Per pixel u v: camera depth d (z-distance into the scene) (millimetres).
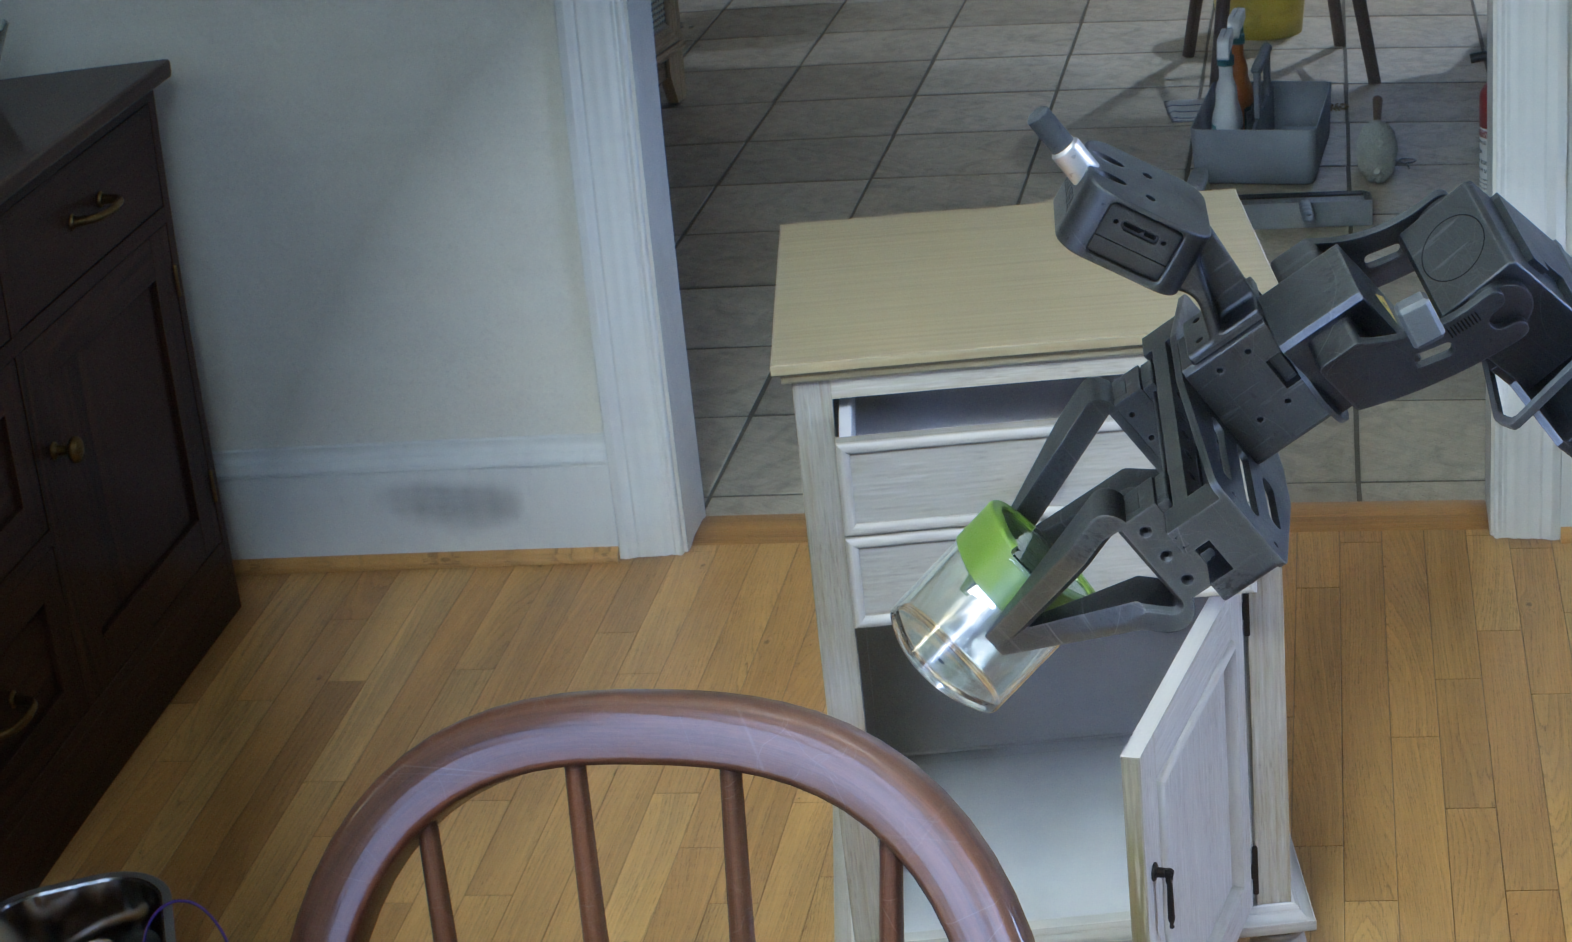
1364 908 2871
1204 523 904
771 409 4161
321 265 3487
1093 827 2798
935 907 1301
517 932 2848
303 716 3295
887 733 2924
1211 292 936
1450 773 3121
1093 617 956
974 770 2907
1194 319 955
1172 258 905
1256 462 963
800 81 5923
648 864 2970
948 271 2513
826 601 2436
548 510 3648
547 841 3016
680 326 3648
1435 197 947
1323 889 2906
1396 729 3215
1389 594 3535
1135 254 905
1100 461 2308
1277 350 939
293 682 3378
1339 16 6005
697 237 4940
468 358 3557
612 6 3318
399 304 3517
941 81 5870
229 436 3605
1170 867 2340
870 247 2584
